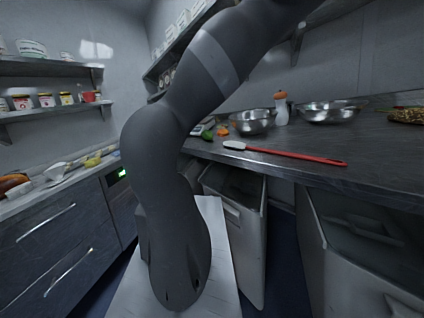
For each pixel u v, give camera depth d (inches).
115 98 54.47
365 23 18.59
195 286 9.87
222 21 5.60
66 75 39.94
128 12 60.94
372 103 19.34
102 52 50.81
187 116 9.68
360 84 20.16
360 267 9.53
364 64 19.46
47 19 38.36
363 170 9.35
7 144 30.90
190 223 10.56
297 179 11.34
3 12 31.98
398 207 7.60
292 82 26.61
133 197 36.60
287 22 6.66
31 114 29.09
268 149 14.93
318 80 23.64
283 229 33.46
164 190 8.29
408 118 13.28
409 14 16.14
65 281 23.68
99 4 50.49
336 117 16.37
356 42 19.58
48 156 37.58
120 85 56.50
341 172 9.69
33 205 20.32
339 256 10.38
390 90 18.35
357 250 15.42
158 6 55.63
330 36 21.37
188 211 10.49
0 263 18.17
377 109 17.96
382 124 14.51
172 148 8.69
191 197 11.46
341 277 10.75
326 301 12.69
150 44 68.90
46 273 21.76
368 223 17.05
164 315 9.17
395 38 17.19
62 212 22.27
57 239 23.00
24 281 19.84
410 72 16.95
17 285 19.29
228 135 24.87
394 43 17.32
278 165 12.39
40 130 36.45
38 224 21.21
